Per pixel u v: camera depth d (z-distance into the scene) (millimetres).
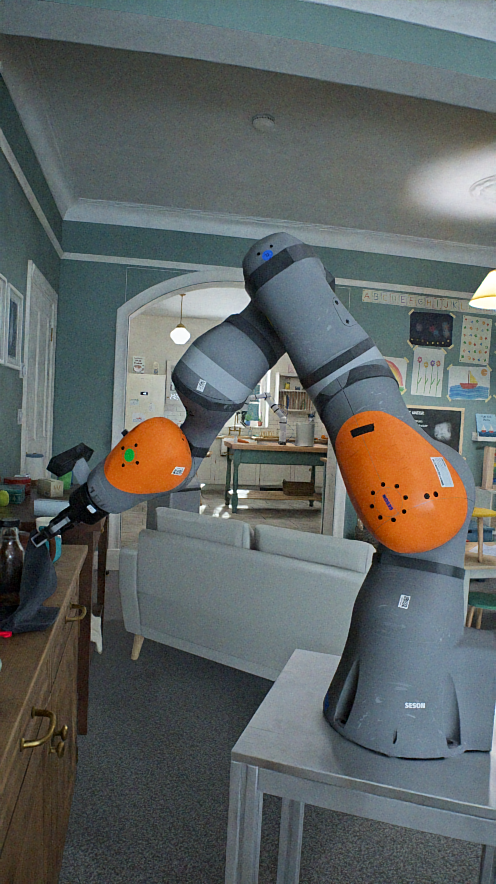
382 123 2914
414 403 4986
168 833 1708
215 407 955
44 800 1123
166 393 9378
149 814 1789
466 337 5039
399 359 4931
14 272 2872
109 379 4483
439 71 1989
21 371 3096
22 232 2997
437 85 2078
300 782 743
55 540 1367
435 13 1929
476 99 2151
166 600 2703
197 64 2477
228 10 1817
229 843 778
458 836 680
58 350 4396
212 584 2552
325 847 1680
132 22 1807
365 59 1951
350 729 810
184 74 2560
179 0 1786
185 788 1932
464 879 1561
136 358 9089
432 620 798
